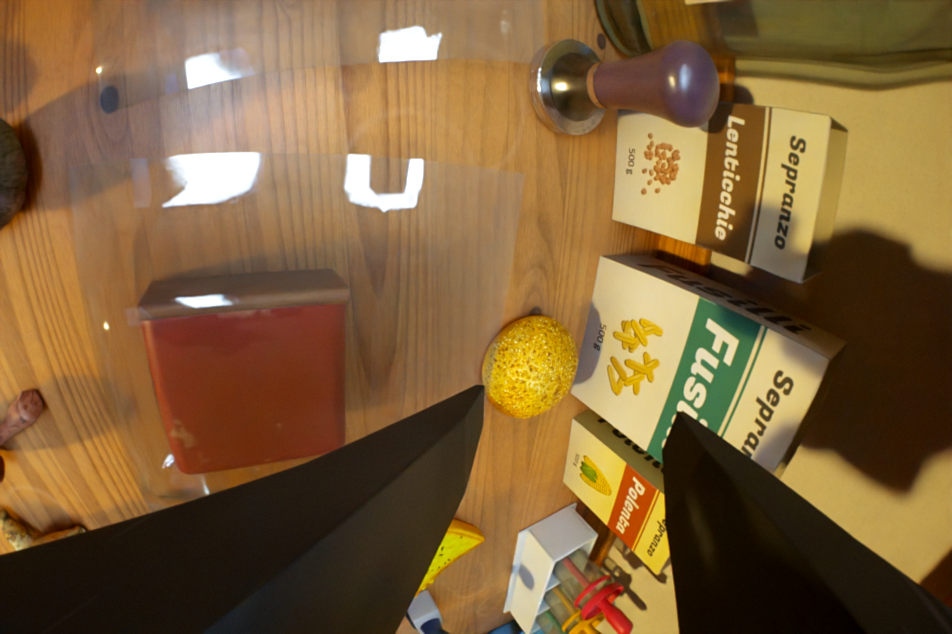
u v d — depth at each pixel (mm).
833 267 183
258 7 127
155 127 132
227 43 130
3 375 135
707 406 211
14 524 153
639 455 295
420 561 55
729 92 206
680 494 55
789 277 159
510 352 245
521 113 202
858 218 159
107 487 186
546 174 227
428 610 347
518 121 204
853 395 182
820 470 208
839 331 187
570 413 341
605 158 240
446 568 369
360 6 144
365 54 157
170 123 135
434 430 54
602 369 290
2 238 115
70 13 90
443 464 55
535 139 213
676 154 201
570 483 376
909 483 142
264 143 157
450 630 452
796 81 166
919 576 125
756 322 176
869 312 165
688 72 124
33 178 113
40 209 120
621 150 237
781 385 166
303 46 144
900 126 115
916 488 137
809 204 138
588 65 175
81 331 151
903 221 132
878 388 164
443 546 319
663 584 369
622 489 303
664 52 128
